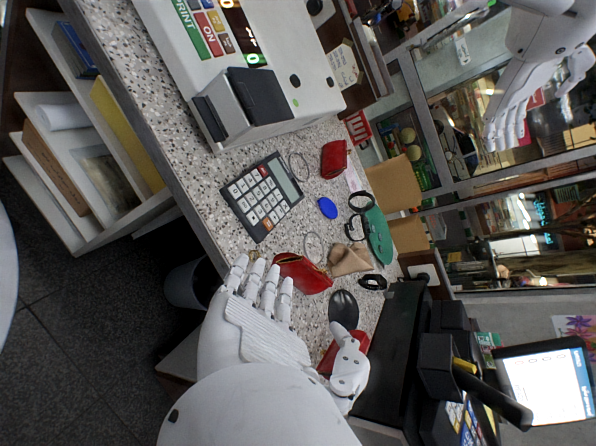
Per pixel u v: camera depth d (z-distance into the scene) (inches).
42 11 15.99
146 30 13.48
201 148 14.46
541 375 22.78
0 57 21.41
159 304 43.02
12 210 32.33
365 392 19.76
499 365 23.35
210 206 14.02
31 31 17.06
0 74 22.83
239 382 3.67
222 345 5.31
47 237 34.24
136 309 40.23
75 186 23.62
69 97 24.36
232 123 13.11
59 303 33.61
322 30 27.80
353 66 27.81
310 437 2.69
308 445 2.57
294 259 16.52
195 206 13.38
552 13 8.63
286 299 10.27
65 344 33.14
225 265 14.20
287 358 6.08
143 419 37.58
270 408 3.08
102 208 24.32
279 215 17.27
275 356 5.82
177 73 13.23
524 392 23.69
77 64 15.89
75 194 26.29
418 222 45.67
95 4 11.73
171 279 42.28
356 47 26.79
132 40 12.73
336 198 25.75
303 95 17.14
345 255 21.26
